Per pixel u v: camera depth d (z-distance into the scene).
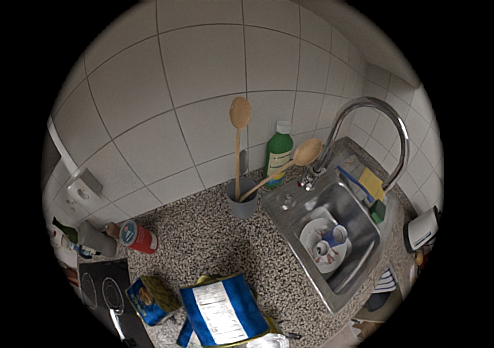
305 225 0.482
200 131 0.241
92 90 0.061
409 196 0.224
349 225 0.391
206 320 0.065
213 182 0.367
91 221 0.199
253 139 0.320
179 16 0.058
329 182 0.419
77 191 0.105
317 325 0.115
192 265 0.263
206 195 0.376
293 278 0.229
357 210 0.347
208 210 0.378
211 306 0.078
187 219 0.357
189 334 0.075
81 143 0.095
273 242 0.302
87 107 0.071
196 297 0.084
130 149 0.183
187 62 0.134
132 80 0.106
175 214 0.368
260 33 0.127
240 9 0.076
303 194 0.394
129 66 0.085
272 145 0.296
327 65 0.213
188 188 0.337
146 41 0.069
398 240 0.178
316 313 0.145
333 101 0.333
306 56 0.185
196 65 0.145
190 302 0.078
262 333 0.055
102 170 0.163
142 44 0.069
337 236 0.391
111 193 0.209
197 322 0.062
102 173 0.166
